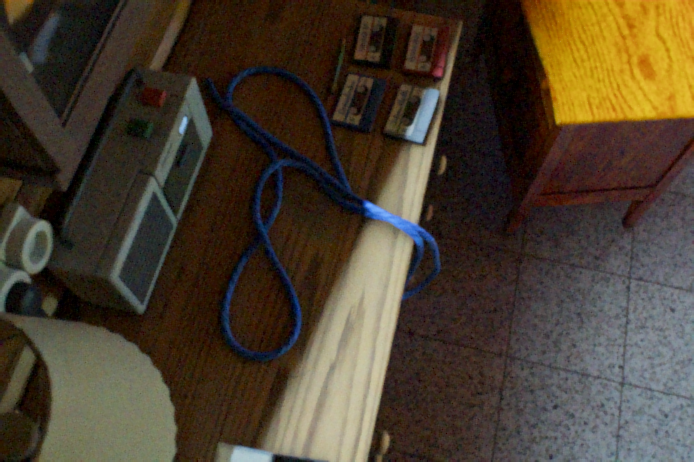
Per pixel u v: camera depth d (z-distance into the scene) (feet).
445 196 6.410
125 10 2.234
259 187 3.258
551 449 5.464
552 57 4.512
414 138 3.389
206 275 3.107
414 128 3.415
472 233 6.252
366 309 3.048
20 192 2.601
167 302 3.050
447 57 3.645
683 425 5.551
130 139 2.855
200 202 3.263
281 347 2.933
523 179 5.511
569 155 4.986
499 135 6.166
